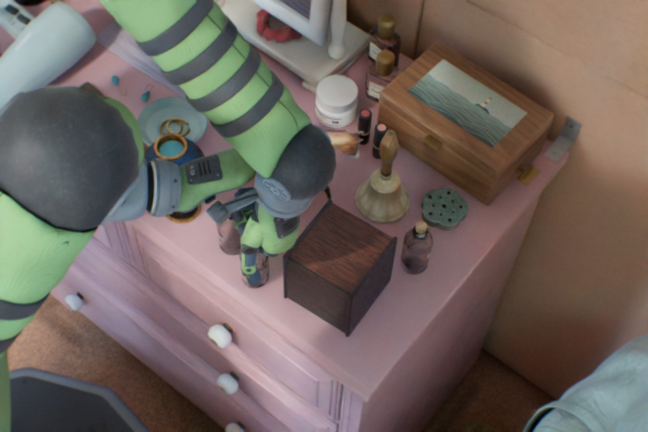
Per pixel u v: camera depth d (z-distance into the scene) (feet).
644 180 4.657
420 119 4.473
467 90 4.569
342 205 4.560
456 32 4.818
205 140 4.761
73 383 5.837
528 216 5.199
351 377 4.075
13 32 4.945
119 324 6.115
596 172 4.843
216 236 4.449
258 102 2.838
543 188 4.699
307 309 4.236
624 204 4.870
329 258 3.980
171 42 2.684
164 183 3.370
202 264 4.365
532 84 4.711
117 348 6.902
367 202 4.499
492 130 4.437
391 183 4.405
